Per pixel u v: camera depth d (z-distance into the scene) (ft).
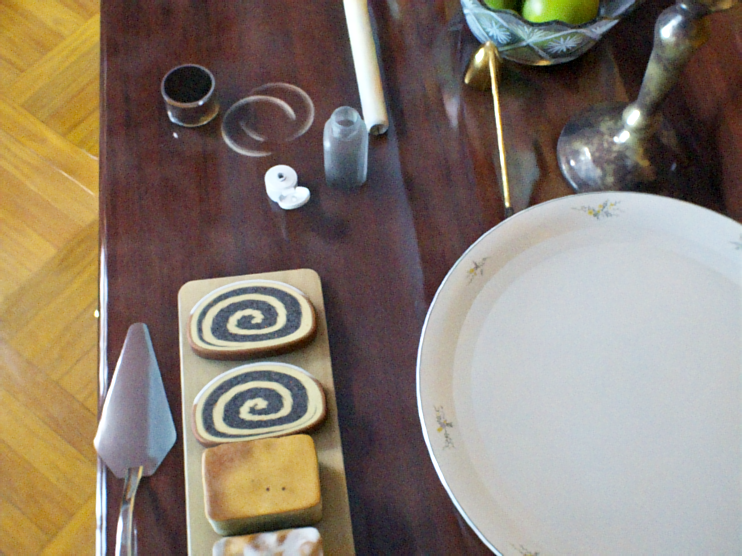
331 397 2.151
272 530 1.992
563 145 2.548
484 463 1.817
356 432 2.158
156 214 2.437
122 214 2.434
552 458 1.830
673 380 1.918
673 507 1.788
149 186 2.480
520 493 1.794
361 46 2.656
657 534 1.762
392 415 2.181
